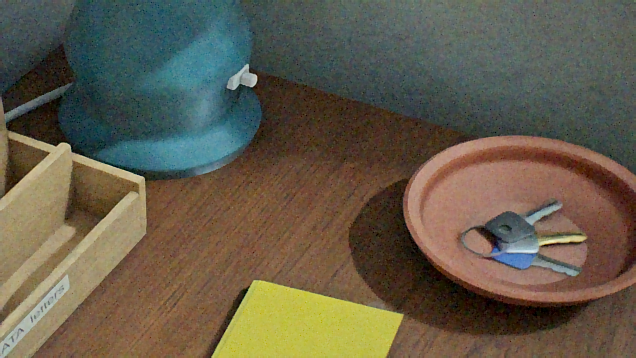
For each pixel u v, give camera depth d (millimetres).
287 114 773
